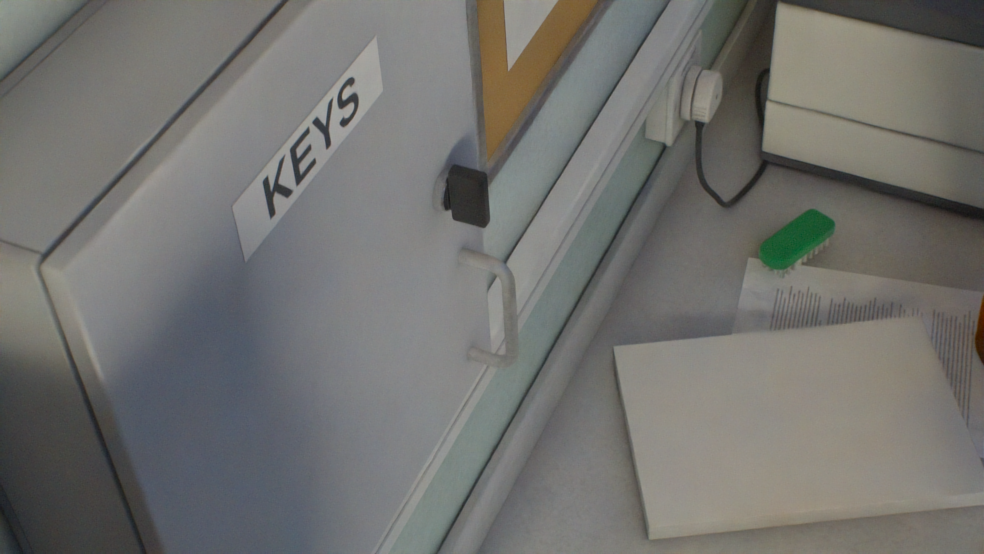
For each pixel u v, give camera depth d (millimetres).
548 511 1268
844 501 1237
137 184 502
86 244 482
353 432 728
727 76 1653
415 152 708
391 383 758
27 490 594
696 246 1494
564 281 1310
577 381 1372
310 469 692
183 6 577
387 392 756
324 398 685
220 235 557
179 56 553
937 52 1390
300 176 604
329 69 604
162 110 529
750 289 1446
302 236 621
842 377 1334
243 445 621
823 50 1447
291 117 584
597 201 1340
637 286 1458
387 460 781
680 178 1570
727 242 1496
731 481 1258
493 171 1009
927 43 1388
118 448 538
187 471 582
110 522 581
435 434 841
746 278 1457
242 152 556
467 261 798
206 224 546
